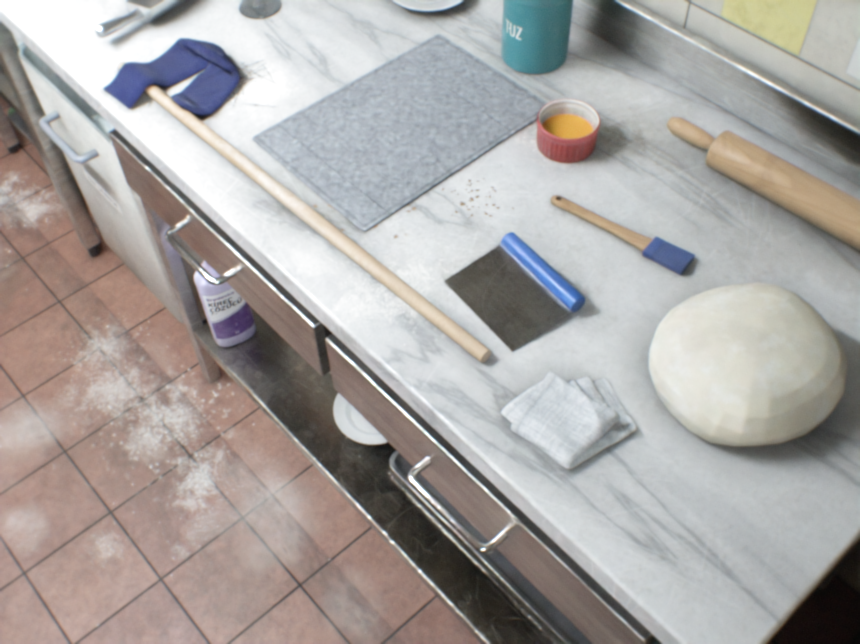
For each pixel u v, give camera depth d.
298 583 1.890
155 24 1.588
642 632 1.023
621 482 1.030
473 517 1.216
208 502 2.008
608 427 1.049
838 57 1.246
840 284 1.197
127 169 1.597
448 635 1.817
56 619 1.857
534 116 1.409
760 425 1.009
